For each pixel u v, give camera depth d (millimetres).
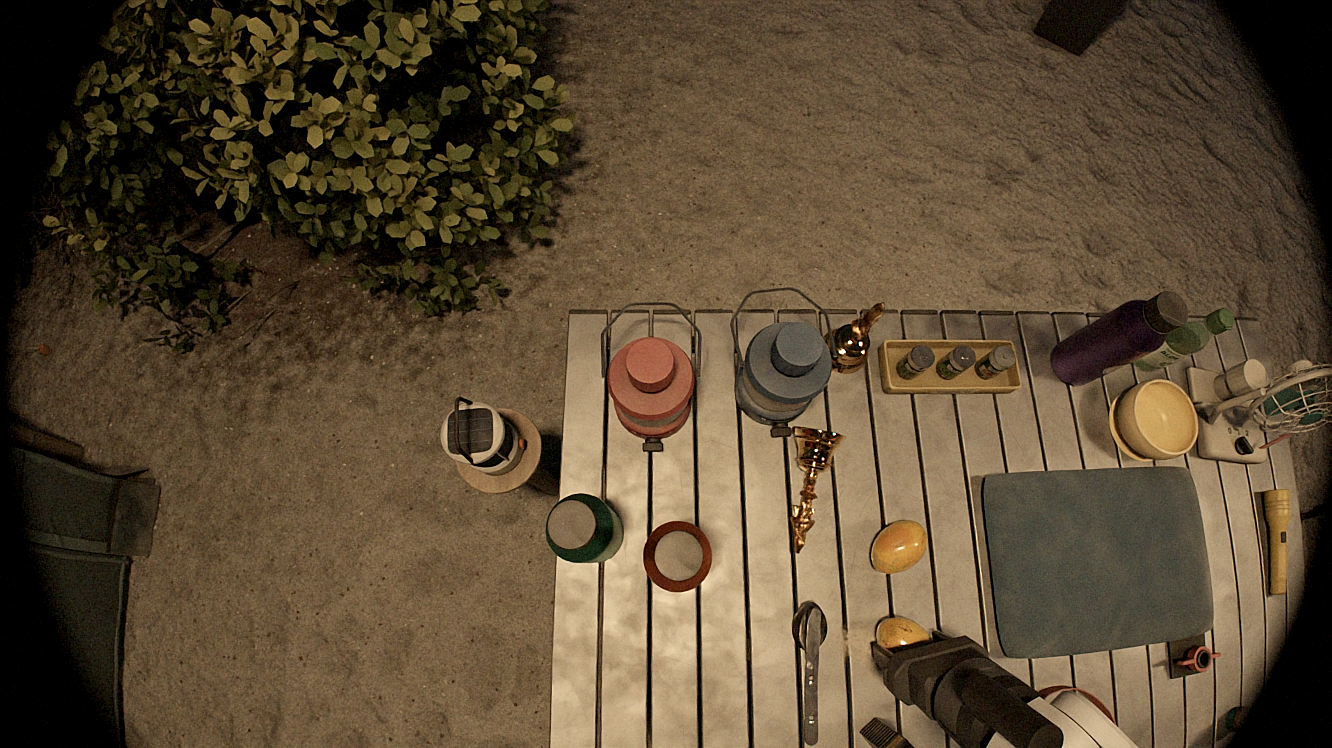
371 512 1466
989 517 756
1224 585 739
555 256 1703
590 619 730
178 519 1446
